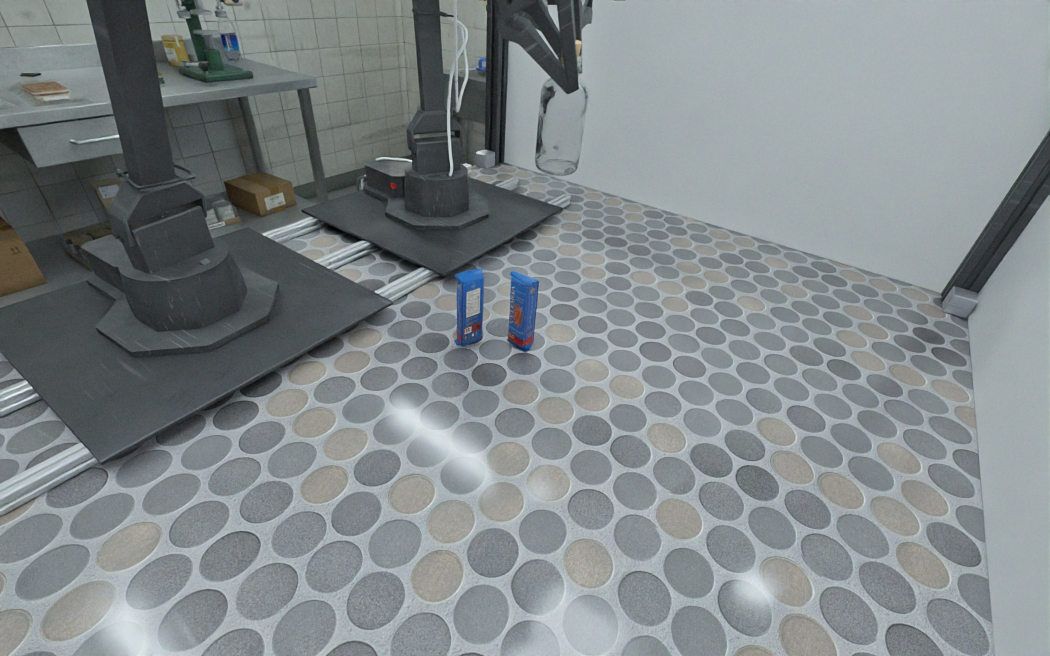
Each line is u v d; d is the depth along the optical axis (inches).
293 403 23.61
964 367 29.54
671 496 20.81
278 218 101.92
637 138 44.59
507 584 17.40
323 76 120.72
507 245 38.33
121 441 19.93
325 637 15.68
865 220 37.46
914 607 17.71
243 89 82.39
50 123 65.81
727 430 24.09
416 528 18.87
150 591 16.43
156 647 15.15
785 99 36.86
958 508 21.30
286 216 102.92
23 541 17.48
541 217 40.49
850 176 36.73
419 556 18.00
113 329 24.95
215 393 22.38
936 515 20.93
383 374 25.65
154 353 24.04
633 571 18.09
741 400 25.89
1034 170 29.96
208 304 25.32
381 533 18.62
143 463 20.38
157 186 22.63
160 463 20.43
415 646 15.65
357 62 126.28
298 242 36.47
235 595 16.51
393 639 15.77
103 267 27.32
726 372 27.66
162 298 24.10
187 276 24.08
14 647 14.90
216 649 15.22
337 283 30.43
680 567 18.33
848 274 38.25
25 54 79.16
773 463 22.62
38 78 77.37
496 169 52.26
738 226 43.04
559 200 44.34
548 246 38.67
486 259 36.31
